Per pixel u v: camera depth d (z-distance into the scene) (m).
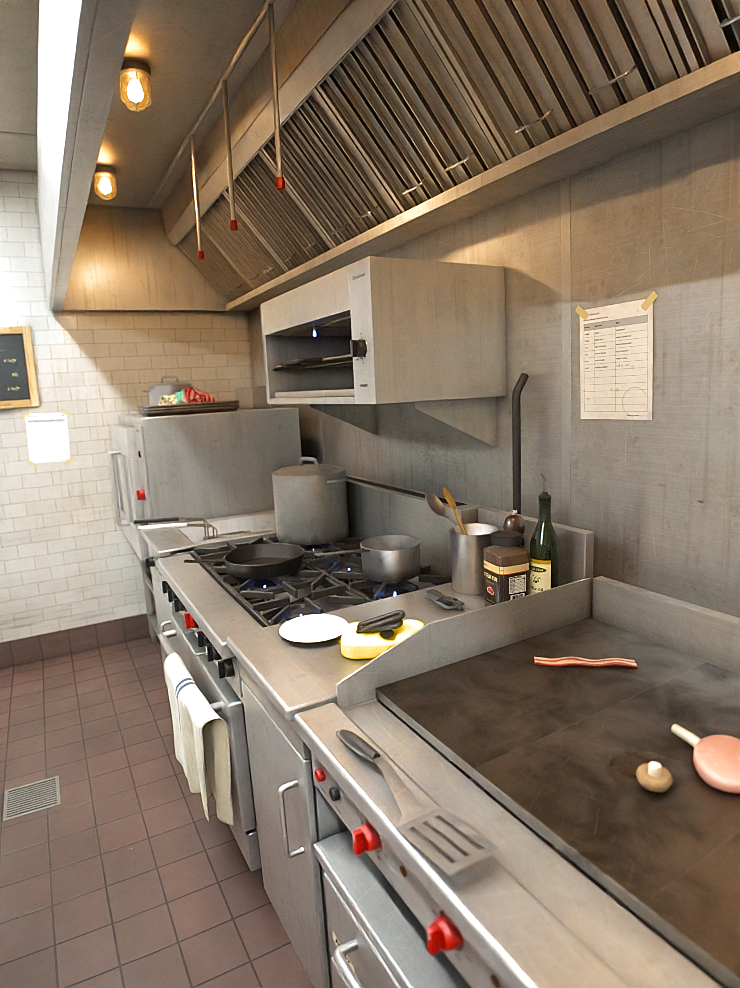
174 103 2.148
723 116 1.132
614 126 1.184
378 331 1.563
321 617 1.478
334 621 1.452
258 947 1.564
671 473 1.352
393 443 2.421
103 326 3.381
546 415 1.672
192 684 1.711
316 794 1.137
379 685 1.152
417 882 0.789
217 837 1.990
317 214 2.256
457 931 0.706
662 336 1.326
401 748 0.986
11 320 3.150
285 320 2.062
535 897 0.652
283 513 2.238
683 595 1.362
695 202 1.212
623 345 1.419
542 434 1.695
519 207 1.653
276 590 1.809
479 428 1.832
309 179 2.108
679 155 1.226
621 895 0.653
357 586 1.783
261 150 2.154
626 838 0.725
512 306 1.732
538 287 1.634
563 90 1.242
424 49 1.397
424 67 1.431
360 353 1.593
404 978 0.851
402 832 0.759
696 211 1.214
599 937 0.615
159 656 3.448
